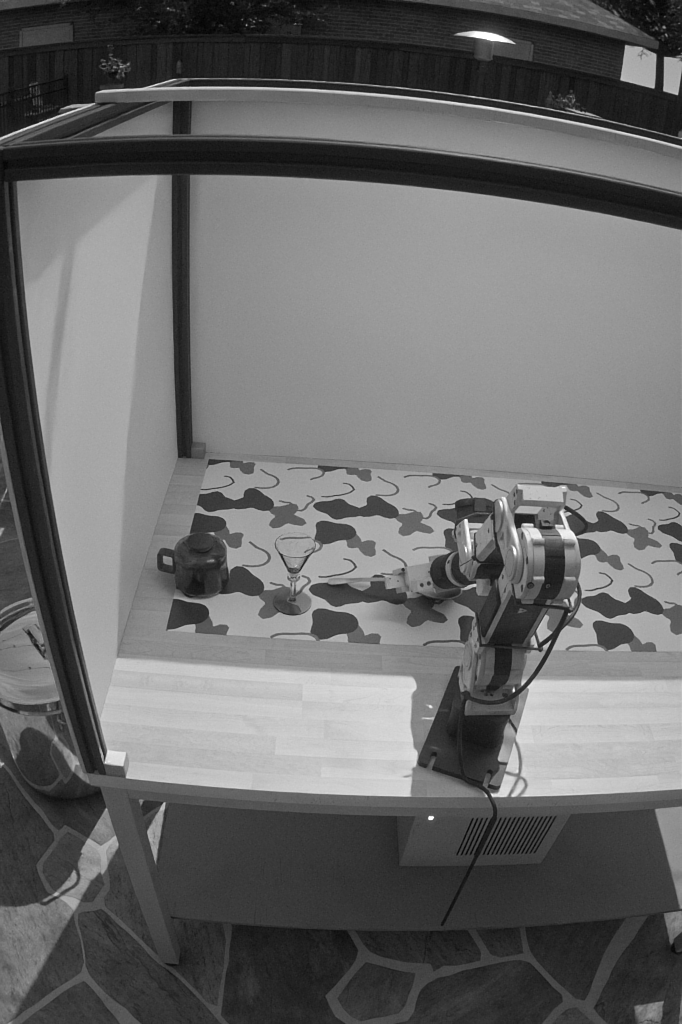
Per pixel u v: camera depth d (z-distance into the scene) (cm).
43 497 72.2
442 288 145.4
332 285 145.5
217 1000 149.0
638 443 166.3
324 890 152.3
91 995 145.4
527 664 124.2
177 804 167.1
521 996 152.4
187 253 138.7
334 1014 148.4
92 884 169.8
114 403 108.3
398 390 159.8
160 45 919.6
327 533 148.9
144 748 105.5
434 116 123.7
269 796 102.6
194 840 159.8
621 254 138.8
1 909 159.7
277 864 156.8
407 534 150.4
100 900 166.8
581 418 162.8
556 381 157.4
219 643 123.7
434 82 964.5
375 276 144.1
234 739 108.4
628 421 162.8
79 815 185.8
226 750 106.7
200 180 131.8
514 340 151.9
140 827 114.6
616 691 120.0
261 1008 148.2
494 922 147.0
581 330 149.8
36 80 938.6
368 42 924.4
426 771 106.0
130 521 124.7
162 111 112.9
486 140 126.2
